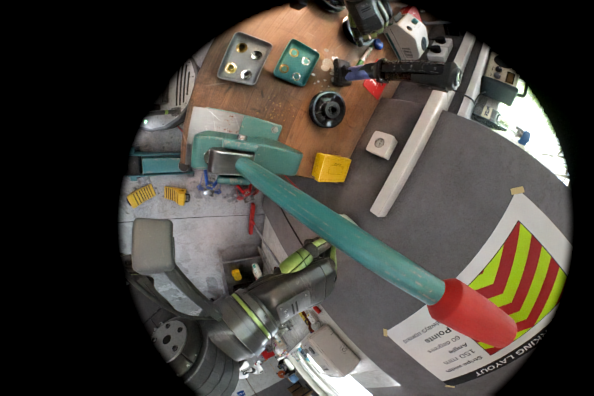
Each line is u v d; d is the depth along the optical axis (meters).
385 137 0.391
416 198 0.392
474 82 0.188
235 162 0.098
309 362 1.599
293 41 0.128
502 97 0.176
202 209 0.840
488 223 0.251
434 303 0.061
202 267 1.066
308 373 1.738
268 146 0.149
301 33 0.120
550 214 0.106
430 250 0.370
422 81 0.145
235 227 1.217
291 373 1.851
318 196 0.687
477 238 0.274
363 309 0.544
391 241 0.455
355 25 0.098
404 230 0.424
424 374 0.326
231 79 0.125
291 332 1.359
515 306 0.163
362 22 0.086
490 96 0.222
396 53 0.258
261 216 1.401
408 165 0.351
